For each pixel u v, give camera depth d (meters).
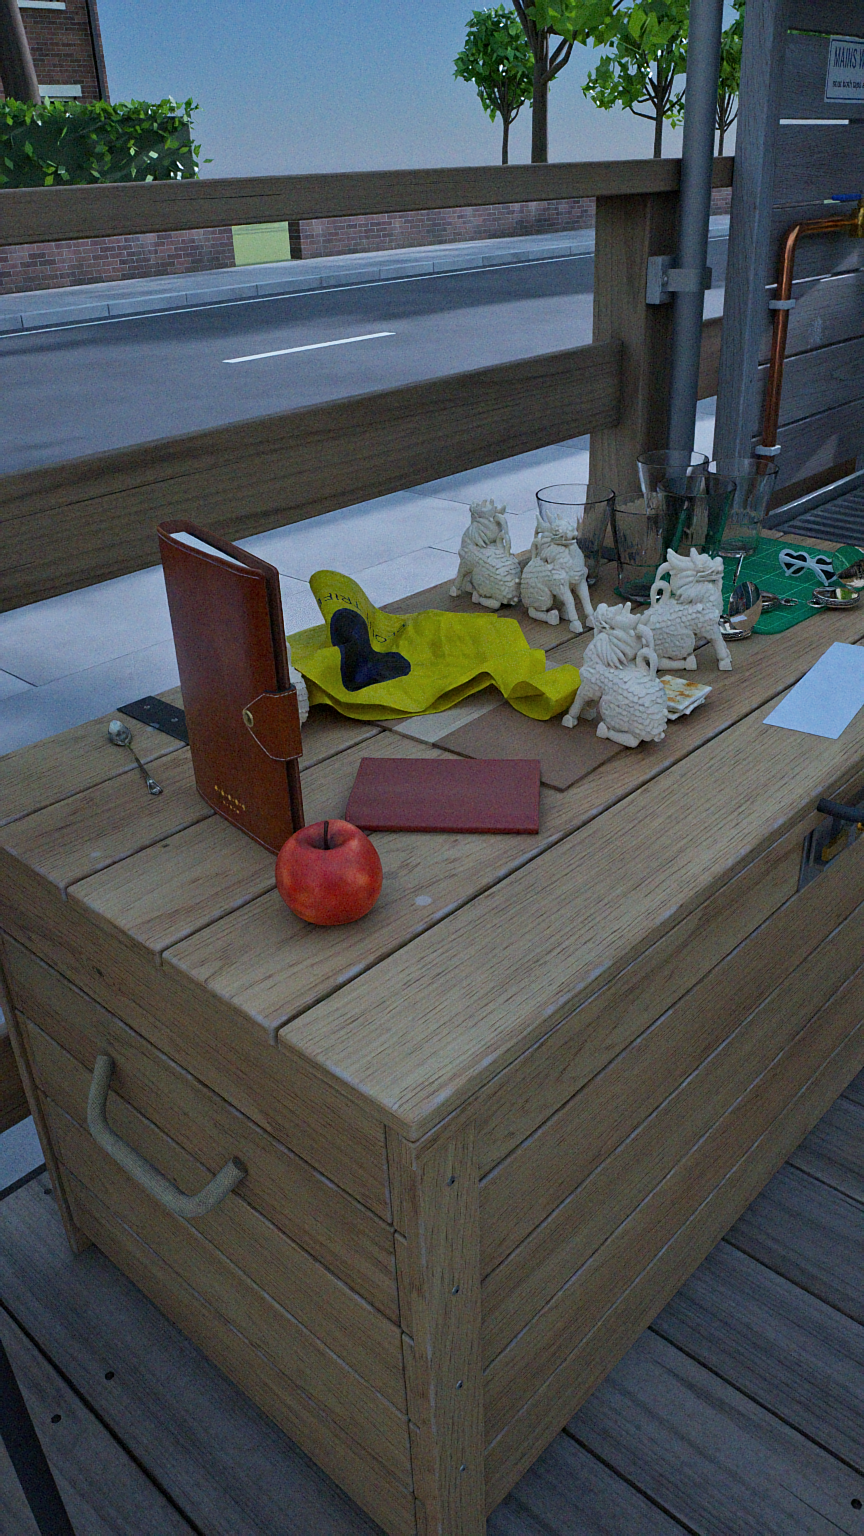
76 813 0.924
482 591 1.297
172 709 1.090
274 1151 0.802
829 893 1.101
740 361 1.697
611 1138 0.893
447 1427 0.797
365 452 1.324
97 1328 1.179
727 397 1.733
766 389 1.795
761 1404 1.086
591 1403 1.088
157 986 0.834
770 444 1.812
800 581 1.342
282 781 0.814
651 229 1.537
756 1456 1.036
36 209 0.907
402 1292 0.748
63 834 0.895
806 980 1.131
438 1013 0.691
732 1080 1.060
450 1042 0.668
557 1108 0.807
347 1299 0.813
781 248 1.682
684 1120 0.999
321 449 1.274
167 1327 1.177
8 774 0.988
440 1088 0.635
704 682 1.104
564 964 0.728
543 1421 0.974
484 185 1.259
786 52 1.555
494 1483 0.936
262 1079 0.771
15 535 1.037
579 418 1.603
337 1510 1.008
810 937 1.099
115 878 0.836
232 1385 1.118
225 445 1.177
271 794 0.826
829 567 1.316
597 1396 1.094
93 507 1.087
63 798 0.952
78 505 1.075
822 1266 1.212
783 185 1.652
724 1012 0.990
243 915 0.789
